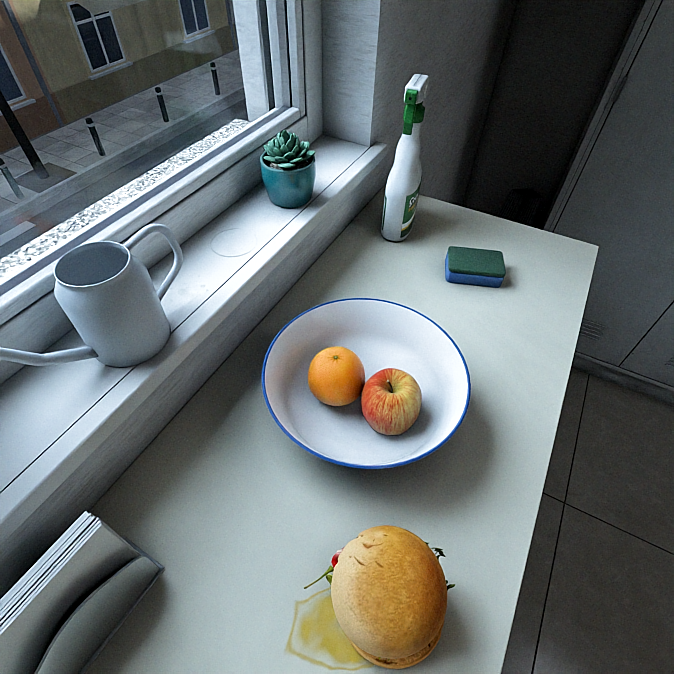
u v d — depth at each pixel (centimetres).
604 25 139.8
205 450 53.9
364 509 49.5
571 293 73.9
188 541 46.9
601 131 117.3
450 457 53.8
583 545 131.8
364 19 67.2
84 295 39.5
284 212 66.5
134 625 41.9
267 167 62.6
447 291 73.7
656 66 103.4
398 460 48.0
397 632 35.5
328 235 79.7
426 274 76.5
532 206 172.7
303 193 65.4
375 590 36.3
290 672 39.7
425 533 47.9
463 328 68.1
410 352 60.7
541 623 118.5
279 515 48.9
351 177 73.7
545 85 158.1
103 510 48.9
